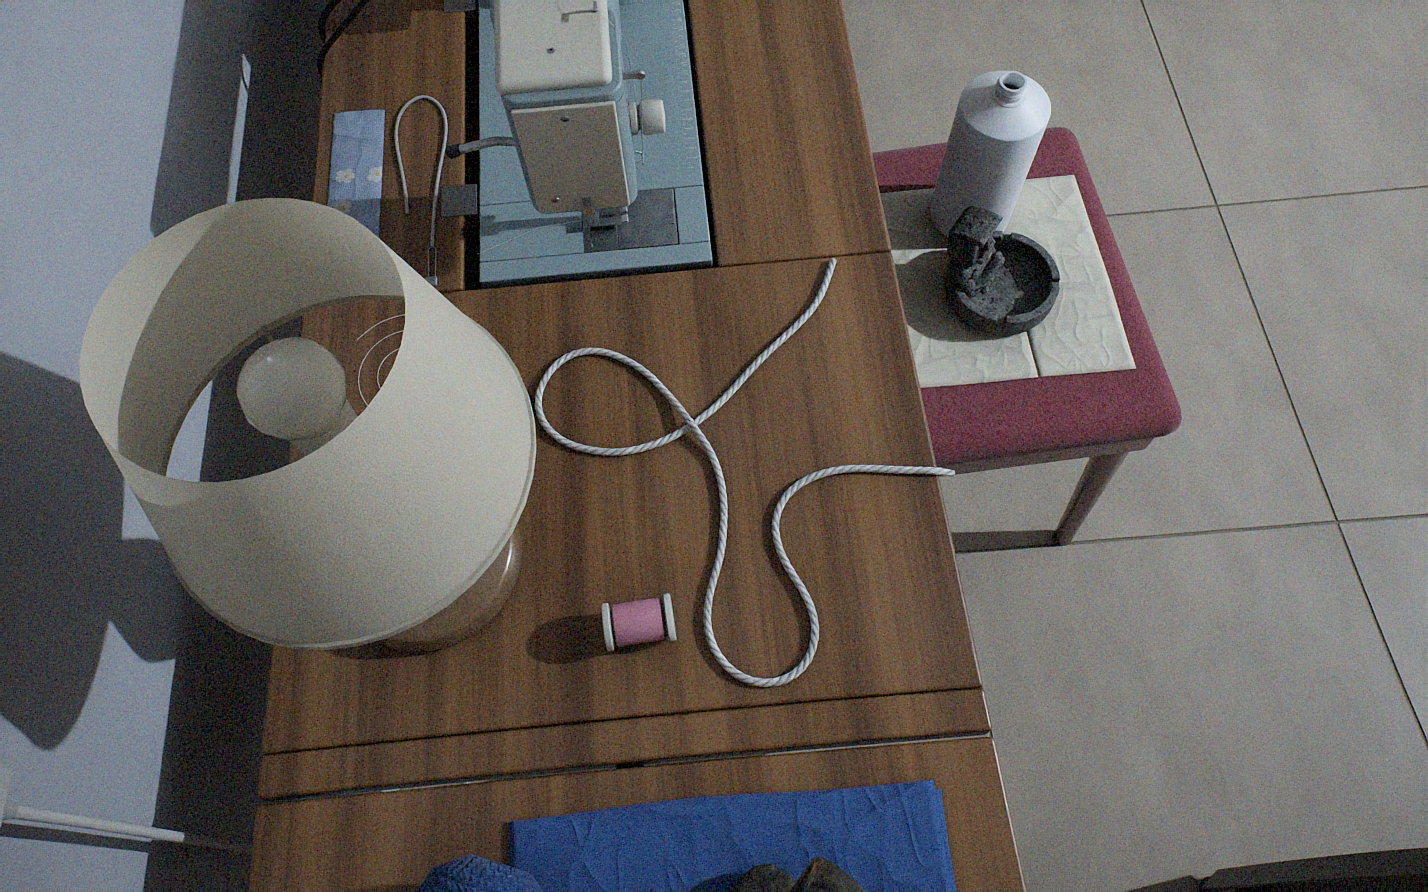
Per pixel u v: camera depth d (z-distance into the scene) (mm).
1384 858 1009
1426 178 1819
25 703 659
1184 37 1975
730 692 772
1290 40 1961
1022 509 1593
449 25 1068
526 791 749
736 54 1036
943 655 778
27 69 720
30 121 717
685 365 889
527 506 840
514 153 991
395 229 962
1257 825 1400
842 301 910
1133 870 1381
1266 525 1569
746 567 812
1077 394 1203
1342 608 1514
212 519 505
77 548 725
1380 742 1438
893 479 838
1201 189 1828
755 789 744
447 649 794
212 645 907
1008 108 1118
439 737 769
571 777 752
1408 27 1962
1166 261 1769
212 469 934
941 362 1226
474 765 758
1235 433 1633
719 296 917
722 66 1030
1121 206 1820
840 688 771
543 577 815
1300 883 1119
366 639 598
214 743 896
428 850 736
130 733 771
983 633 1517
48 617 688
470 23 1090
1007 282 1252
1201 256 1771
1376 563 1540
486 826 741
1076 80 1943
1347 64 1931
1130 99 1918
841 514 827
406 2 1084
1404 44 1945
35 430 691
